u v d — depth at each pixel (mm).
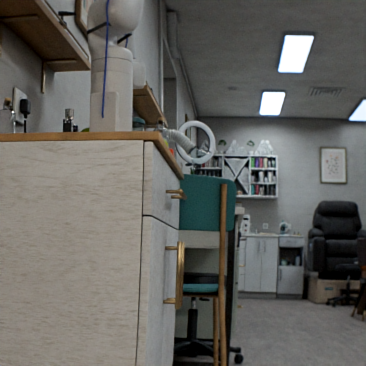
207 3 4994
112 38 1380
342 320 5316
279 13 5021
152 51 4254
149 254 1209
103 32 1351
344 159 8579
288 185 8840
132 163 1228
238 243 2511
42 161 1285
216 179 1937
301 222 8747
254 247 8401
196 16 5317
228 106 8551
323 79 6803
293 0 4702
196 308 3433
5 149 1312
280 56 6076
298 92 7482
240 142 9100
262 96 7693
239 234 2513
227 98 8115
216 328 2309
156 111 3480
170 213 1571
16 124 1626
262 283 8333
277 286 8343
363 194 8471
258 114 8879
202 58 6509
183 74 6842
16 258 1289
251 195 8712
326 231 7957
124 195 1229
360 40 5378
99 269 1235
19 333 1277
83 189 1256
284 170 8871
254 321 5317
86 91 2364
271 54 6142
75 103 2207
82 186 1257
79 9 2176
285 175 8862
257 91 7632
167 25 5221
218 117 9224
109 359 1217
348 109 8051
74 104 2194
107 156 1245
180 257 1455
